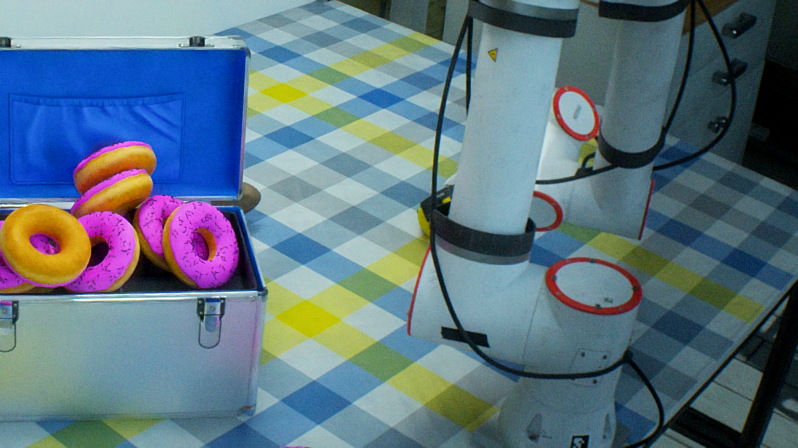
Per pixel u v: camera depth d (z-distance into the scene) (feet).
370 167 6.891
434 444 4.811
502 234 4.487
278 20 8.796
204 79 5.281
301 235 6.238
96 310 4.705
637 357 5.301
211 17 8.467
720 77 9.408
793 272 5.904
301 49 8.345
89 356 4.794
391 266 5.992
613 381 4.501
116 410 4.915
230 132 5.369
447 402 5.051
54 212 4.776
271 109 7.516
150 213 5.033
